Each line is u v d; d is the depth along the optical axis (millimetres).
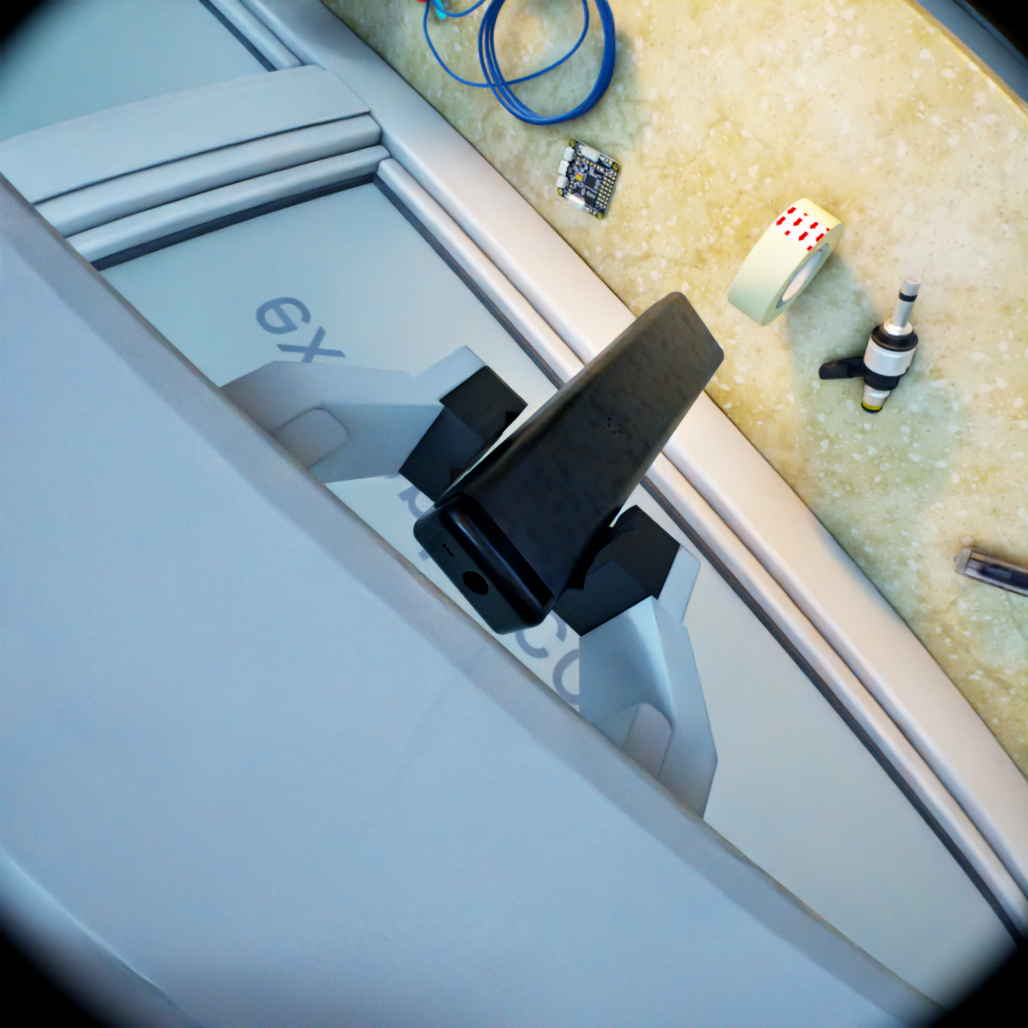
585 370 113
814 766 305
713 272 315
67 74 332
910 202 231
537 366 354
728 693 306
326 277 331
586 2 264
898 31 198
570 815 51
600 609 94
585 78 304
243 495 51
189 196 307
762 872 60
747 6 232
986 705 322
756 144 263
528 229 365
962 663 322
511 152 367
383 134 367
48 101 319
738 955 52
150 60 360
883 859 295
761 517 330
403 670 51
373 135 362
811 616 325
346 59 382
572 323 344
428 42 335
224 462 52
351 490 284
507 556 80
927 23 190
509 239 356
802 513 342
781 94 243
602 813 53
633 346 120
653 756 69
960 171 211
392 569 56
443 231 357
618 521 101
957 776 304
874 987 58
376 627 51
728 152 274
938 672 329
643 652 84
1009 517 265
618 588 90
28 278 51
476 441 87
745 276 247
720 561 333
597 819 52
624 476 103
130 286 288
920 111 210
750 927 54
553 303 346
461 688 53
